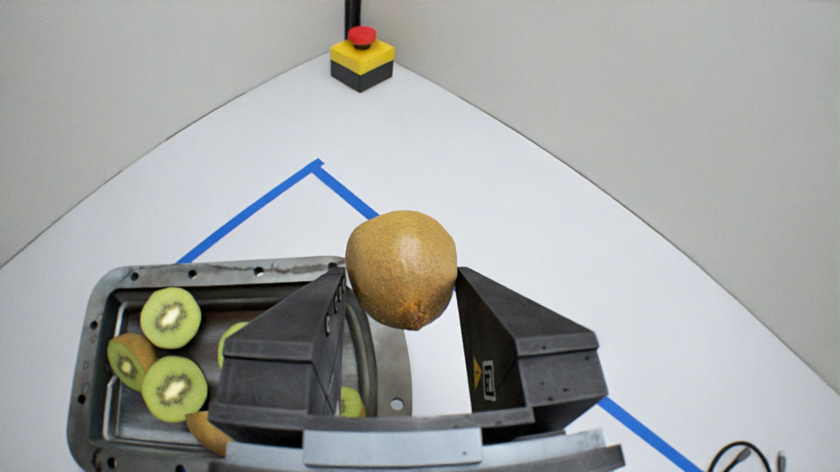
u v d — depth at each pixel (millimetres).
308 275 333
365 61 502
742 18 238
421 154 480
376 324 314
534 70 446
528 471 75
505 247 413
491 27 446
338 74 545
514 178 473
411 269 159
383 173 456
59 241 350
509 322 113
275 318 112
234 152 455
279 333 101
